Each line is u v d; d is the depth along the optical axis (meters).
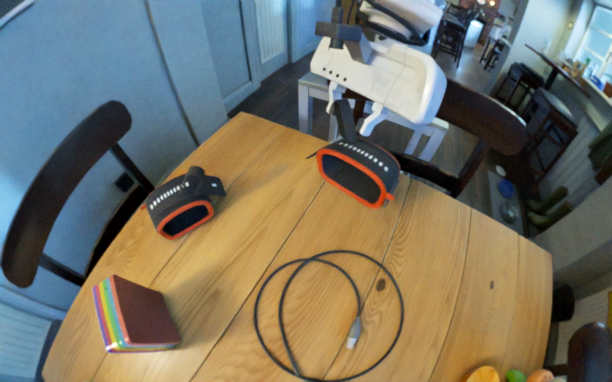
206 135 1.352
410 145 1.000
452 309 0.252
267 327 0.245
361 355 0.224
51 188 0.248
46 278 0.442
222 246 0.310
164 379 0.179
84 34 0.375
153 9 0.585
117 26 0.495
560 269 0.622
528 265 0.278
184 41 0.850
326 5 2.417
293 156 0.420
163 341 0.182
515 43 1.354
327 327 0.248
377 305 0.265
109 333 0.127
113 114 0.362
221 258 0.298
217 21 1.174
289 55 2.303
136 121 0.834
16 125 0.241
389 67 0.211
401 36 0.205
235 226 0.330
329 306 0.265
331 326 0.249
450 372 0.195
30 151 0.334
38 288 0.383
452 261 0.298
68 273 0.271
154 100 0.888
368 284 0.283
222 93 1.610
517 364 0.172
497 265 0.286
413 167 0.589
